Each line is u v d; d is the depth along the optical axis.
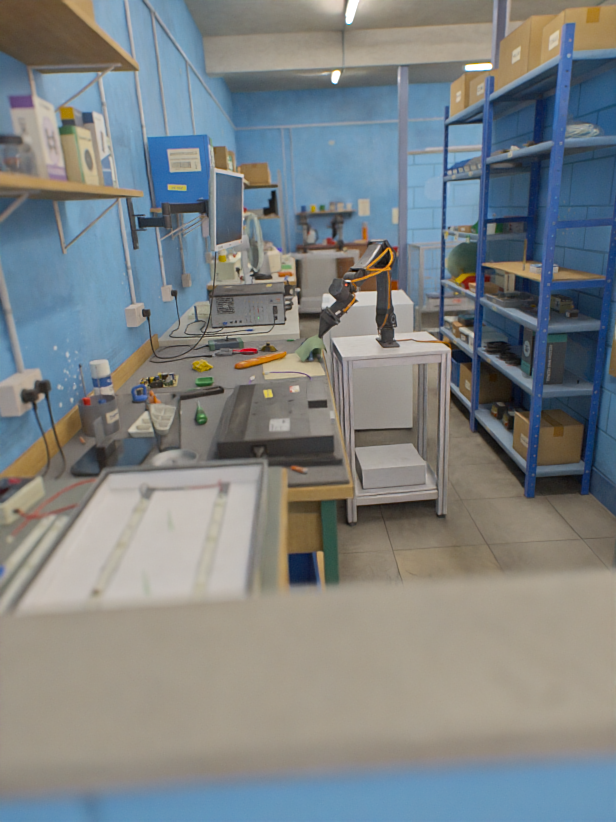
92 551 0.976
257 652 0.406
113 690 0.381
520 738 0.342
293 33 5.298
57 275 1.737
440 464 2.638
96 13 2.276
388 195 8.269
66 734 0.351
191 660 0.402
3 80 1.488
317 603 0.453
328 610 0.444
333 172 8.145
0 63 1.479
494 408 3.514
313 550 1.451
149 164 2.890
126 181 2.532
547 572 2.303
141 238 2.720
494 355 3.370
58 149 1.359
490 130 3.179
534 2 4.856
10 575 0.937
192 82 4.539
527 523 2.654
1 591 0.898
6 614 0.460
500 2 3.815
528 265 3.141
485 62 5.544
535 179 3.268
